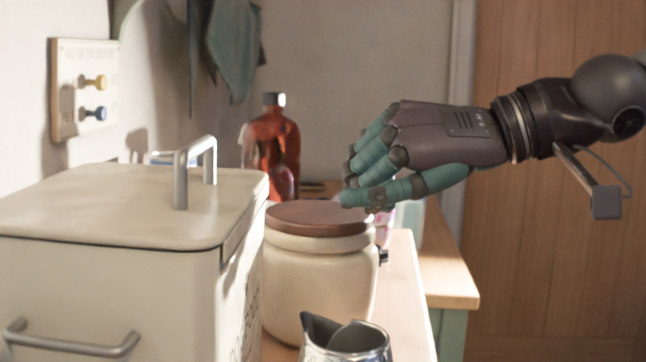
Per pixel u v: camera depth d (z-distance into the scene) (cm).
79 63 78.6
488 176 208.0
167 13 116.1
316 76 200.9
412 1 194.0
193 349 33.0
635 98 46.9
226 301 35.9
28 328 33.3
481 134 49.8
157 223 34.6
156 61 112.2
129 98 100.5
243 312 42.5
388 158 49.3
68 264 32.5
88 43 80.8
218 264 33.4
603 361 215.4
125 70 97.9
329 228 54.5
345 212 59.4
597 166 203.8
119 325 32.9
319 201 63.5
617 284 210.0
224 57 118.2
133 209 37.4
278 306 56.0
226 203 40.1
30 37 67.8
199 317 32.8
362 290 56.5
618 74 47.3
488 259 212.8
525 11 197.6
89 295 32.7
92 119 84.0
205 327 33.1
